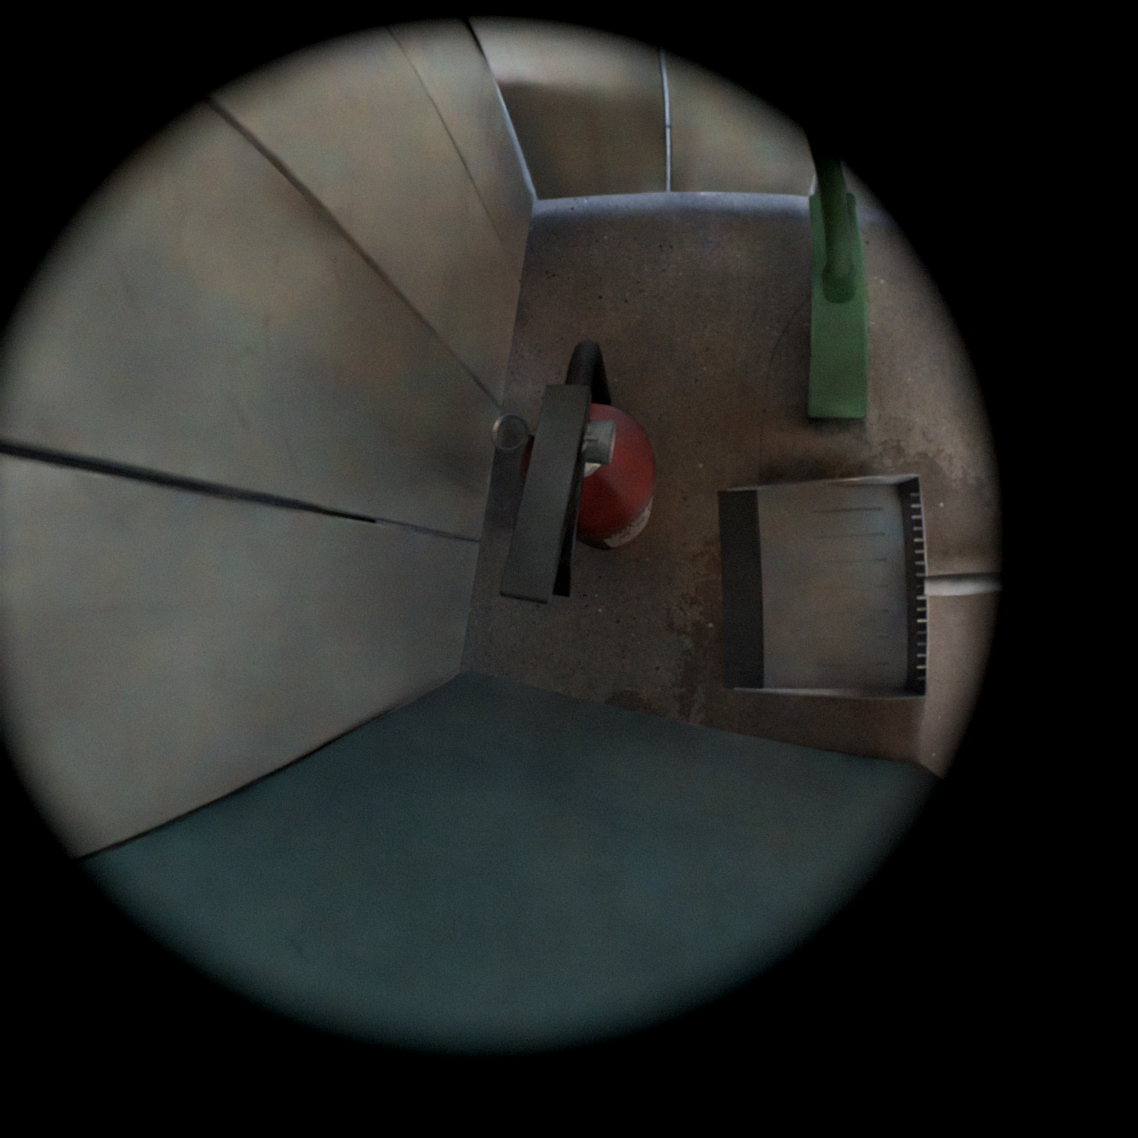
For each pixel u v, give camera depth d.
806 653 0.500
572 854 0.258
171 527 0.212
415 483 0.434
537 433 0.253
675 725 0.526
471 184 0.447
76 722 0.174
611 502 0.327
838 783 0.391
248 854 0.211
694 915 0.210
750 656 0.520
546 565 0.228
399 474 0.404
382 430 0.370
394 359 0.371
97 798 0.183
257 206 0.223
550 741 0.430
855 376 0.407
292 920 0.176
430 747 0.378
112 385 0.174
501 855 0.249
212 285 0.209
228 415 0.233
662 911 0.213
